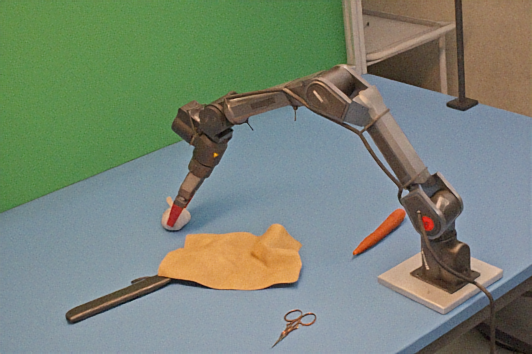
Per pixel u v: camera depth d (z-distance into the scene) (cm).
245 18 239.8
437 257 151.0
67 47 209.8
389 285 161.6
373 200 193.8
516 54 296.5
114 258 184.1
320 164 213.6
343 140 224.8
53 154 214.9
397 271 164.1
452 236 156.3
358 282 165.2
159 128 232.0
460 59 230.1
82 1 209.0
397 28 309.4
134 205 205.4
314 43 257.2
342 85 156.9
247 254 179.0
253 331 155.0
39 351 156.6
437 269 158.0
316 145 224.0
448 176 199.9
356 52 262.9
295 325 154.8
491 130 219.7
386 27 311.9
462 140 216.4
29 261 187.0
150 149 232.0
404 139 155.4
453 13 311.4
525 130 217.3
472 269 160.6
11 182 209.8
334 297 161.7
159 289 171.1
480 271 160.6
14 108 205.4
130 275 177.1
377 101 154.9
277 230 178.4
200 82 236.2
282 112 247.0
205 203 202.1
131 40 220.0
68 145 216.8
